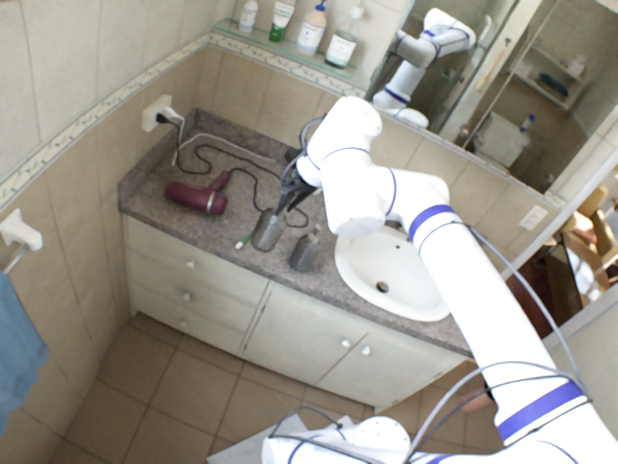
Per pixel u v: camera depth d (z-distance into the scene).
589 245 3.070
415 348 1.355
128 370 1.604
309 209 1.462
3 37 0.457
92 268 1.167
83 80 0.718
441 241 0.616
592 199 3.237
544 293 3.024
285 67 1.322
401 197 0.694
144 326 1.780
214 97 1.473
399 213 0.709
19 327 0.661
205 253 1.276
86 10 0.604
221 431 1.573
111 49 0.764
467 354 1.274
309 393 1.840
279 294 1.324
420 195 0.693
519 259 1.612
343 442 0.734
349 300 1.242
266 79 1.372
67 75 0.653
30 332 0.716
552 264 3.078
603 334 1.660
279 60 1.308
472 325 0.519
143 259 1.407
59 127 0.709
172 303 1.574
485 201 1.482
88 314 1.249
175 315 1.641
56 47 0.577
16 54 0.493
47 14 0.515
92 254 1.132
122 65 0.848
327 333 1.419
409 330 1.251
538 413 0.378
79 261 1.053
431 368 1.428
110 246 1.259
